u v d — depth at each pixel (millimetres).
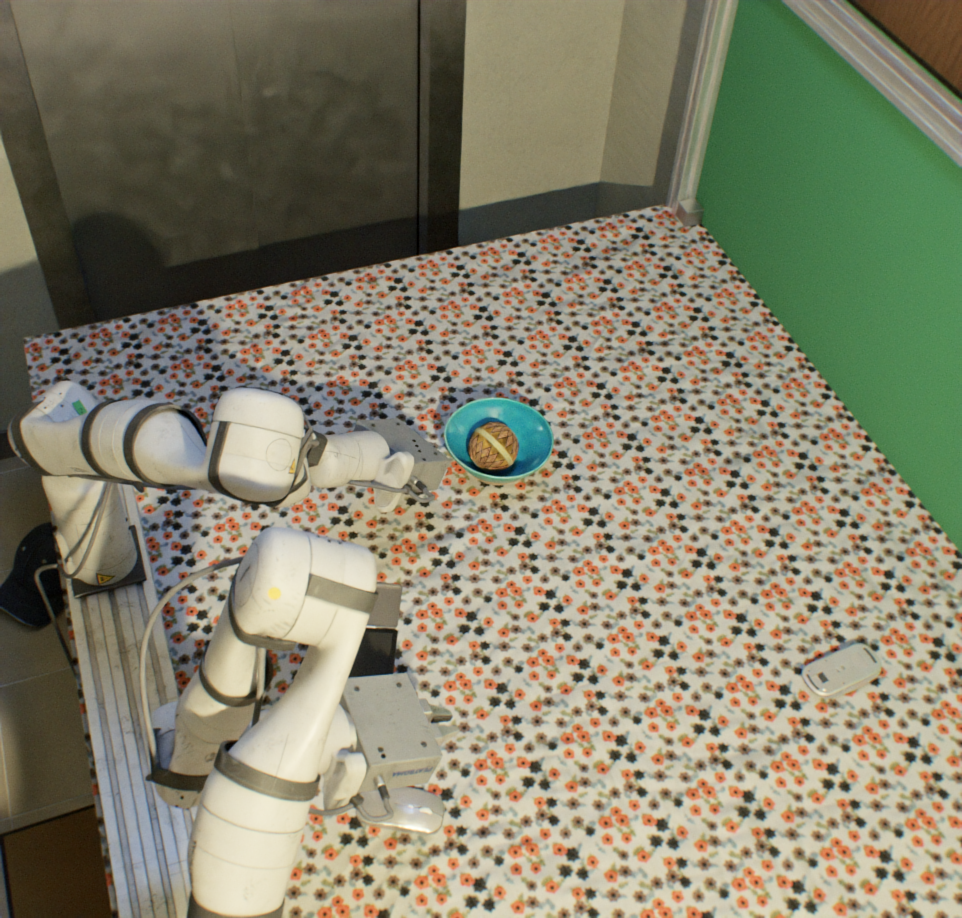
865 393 1910
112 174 2467
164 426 1267
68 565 1661
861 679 1601
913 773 1535
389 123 2631
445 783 1526
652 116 2534
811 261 1970
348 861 1457
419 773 1283
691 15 2284
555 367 2035
